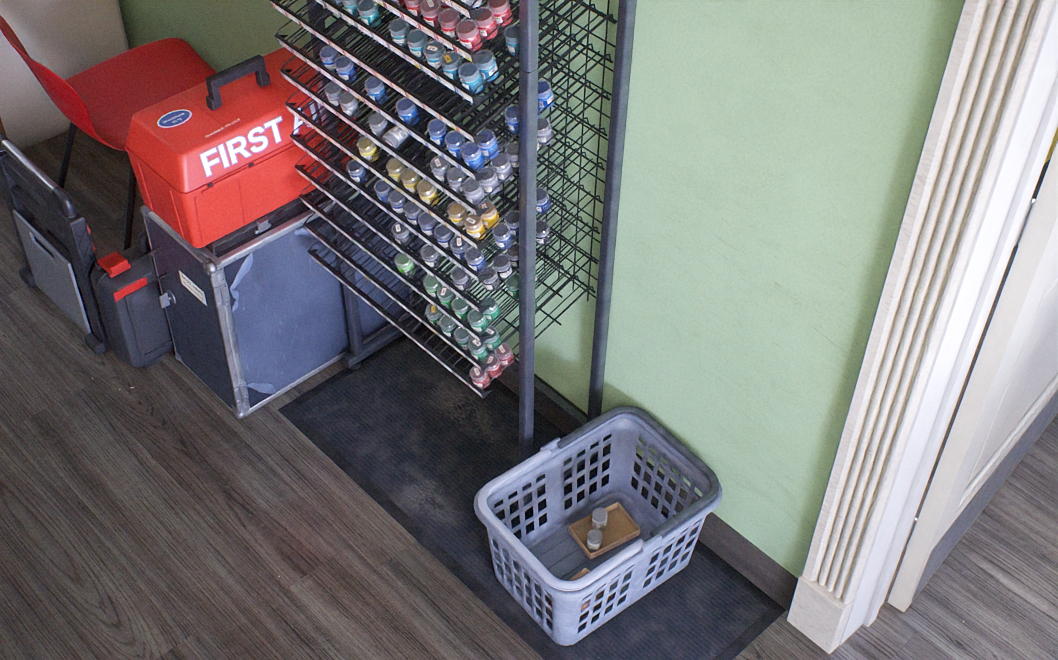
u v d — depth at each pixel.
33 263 3.352
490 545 2.730
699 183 2.355
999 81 1.773
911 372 2.165
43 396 3.167
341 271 3.042
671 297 2.578
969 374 3.286
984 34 1.756
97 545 2.862
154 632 2.711
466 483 2.999
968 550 2.903
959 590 2.828
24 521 2.903
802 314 2.319
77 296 3.197
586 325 2.852
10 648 2.677
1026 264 2.105
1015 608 2.798
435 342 3.318
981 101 1.810
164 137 2.650
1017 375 2.485
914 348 2.130
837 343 2.288
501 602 2.777
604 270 2.637
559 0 2.398
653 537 2.582
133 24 3.887
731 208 2.323
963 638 2.743
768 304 2.374
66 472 3.003
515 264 2.466
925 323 2.087
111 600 2.763
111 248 3.552
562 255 2.743
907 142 1.963
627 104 2.370
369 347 3.245
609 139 2.424
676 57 2.243
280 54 2.872
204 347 3.061
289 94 2.766
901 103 1.936
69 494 2.959
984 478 2.755
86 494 2.960
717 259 2.419
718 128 2.250
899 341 2.158
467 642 2.710
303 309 3.069
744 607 2.779
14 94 3.731
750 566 2.822
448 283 2.478
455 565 2.841
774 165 2.193
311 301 3.074
